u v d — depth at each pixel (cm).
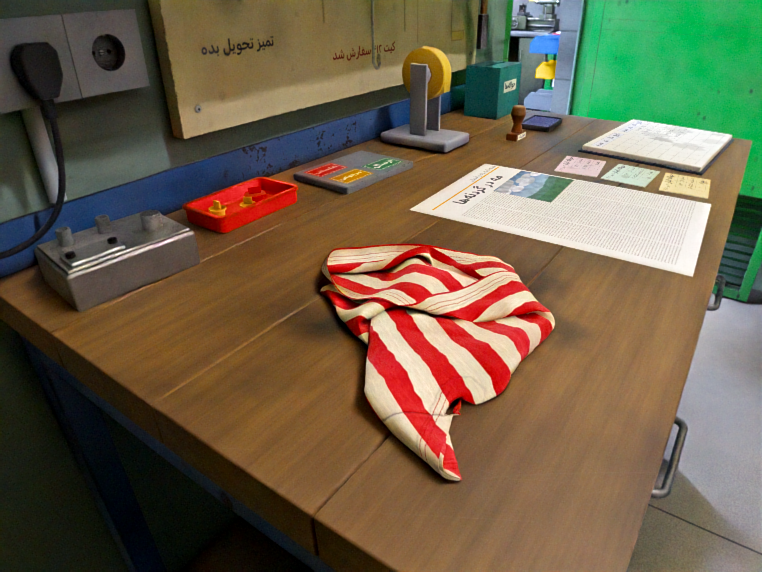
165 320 49.1
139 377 41.8
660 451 34.4
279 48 77.7
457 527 29.9
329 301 51.8
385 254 58.9
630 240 63.3
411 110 98.6
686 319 48.2
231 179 79.9
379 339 42.8
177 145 71.9
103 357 44.1
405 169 87.7
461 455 34.6
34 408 65.2
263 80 77.0
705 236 64.3
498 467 33.6
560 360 43.2
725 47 181.1
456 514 30.6
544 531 29.5
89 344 45.8
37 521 69.6
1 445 62.8
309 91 85.4
